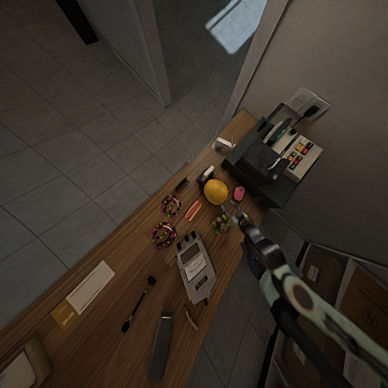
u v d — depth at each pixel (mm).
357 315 1109
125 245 569
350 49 522
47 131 1579
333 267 1268
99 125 1677
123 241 572
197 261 471
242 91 815
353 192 834
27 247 1292
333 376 407
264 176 530
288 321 522
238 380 1233
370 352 236
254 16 2639
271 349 1277
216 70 2234
